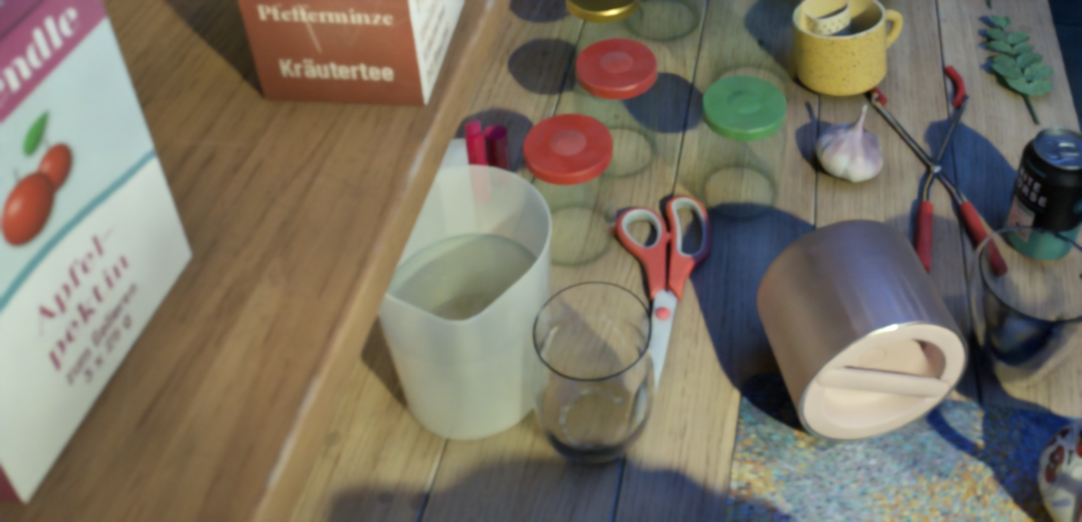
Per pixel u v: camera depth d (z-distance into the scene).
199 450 0.307
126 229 0.324
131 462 0.304
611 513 0.713
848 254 0.737
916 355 0.756
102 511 0.293
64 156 0.293
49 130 0.286
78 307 0.306
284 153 0.401
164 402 0.319
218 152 0.400
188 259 0.359
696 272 0.873
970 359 0.818
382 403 0.770
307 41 0.406
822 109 1.036
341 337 0.341
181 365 0.329
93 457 0.305
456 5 0.465
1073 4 2.753
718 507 0.719
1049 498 0.692
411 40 0.405
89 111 0.301
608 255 0.884
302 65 0.413
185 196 0.383
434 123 0.418
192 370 0.328
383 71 0.414
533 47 1.094
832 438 0.747
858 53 1.010
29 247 0.284
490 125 1.001
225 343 0.335
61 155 0.292
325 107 0.422
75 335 0.306
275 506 0.303
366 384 0.782
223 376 0.326
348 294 0.352
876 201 0.944
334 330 0.341
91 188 0.306
